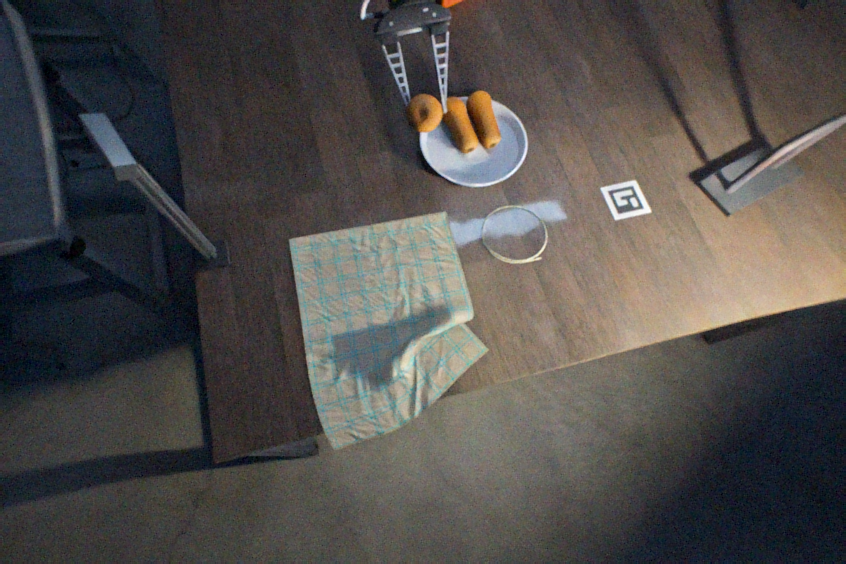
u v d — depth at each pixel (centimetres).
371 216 98.3
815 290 96.7
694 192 104.2
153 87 205.5
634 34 120.8
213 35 114.0
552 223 99.7
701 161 107.3
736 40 120.6
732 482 159.0
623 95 113.4
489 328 90.4
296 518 148.3
